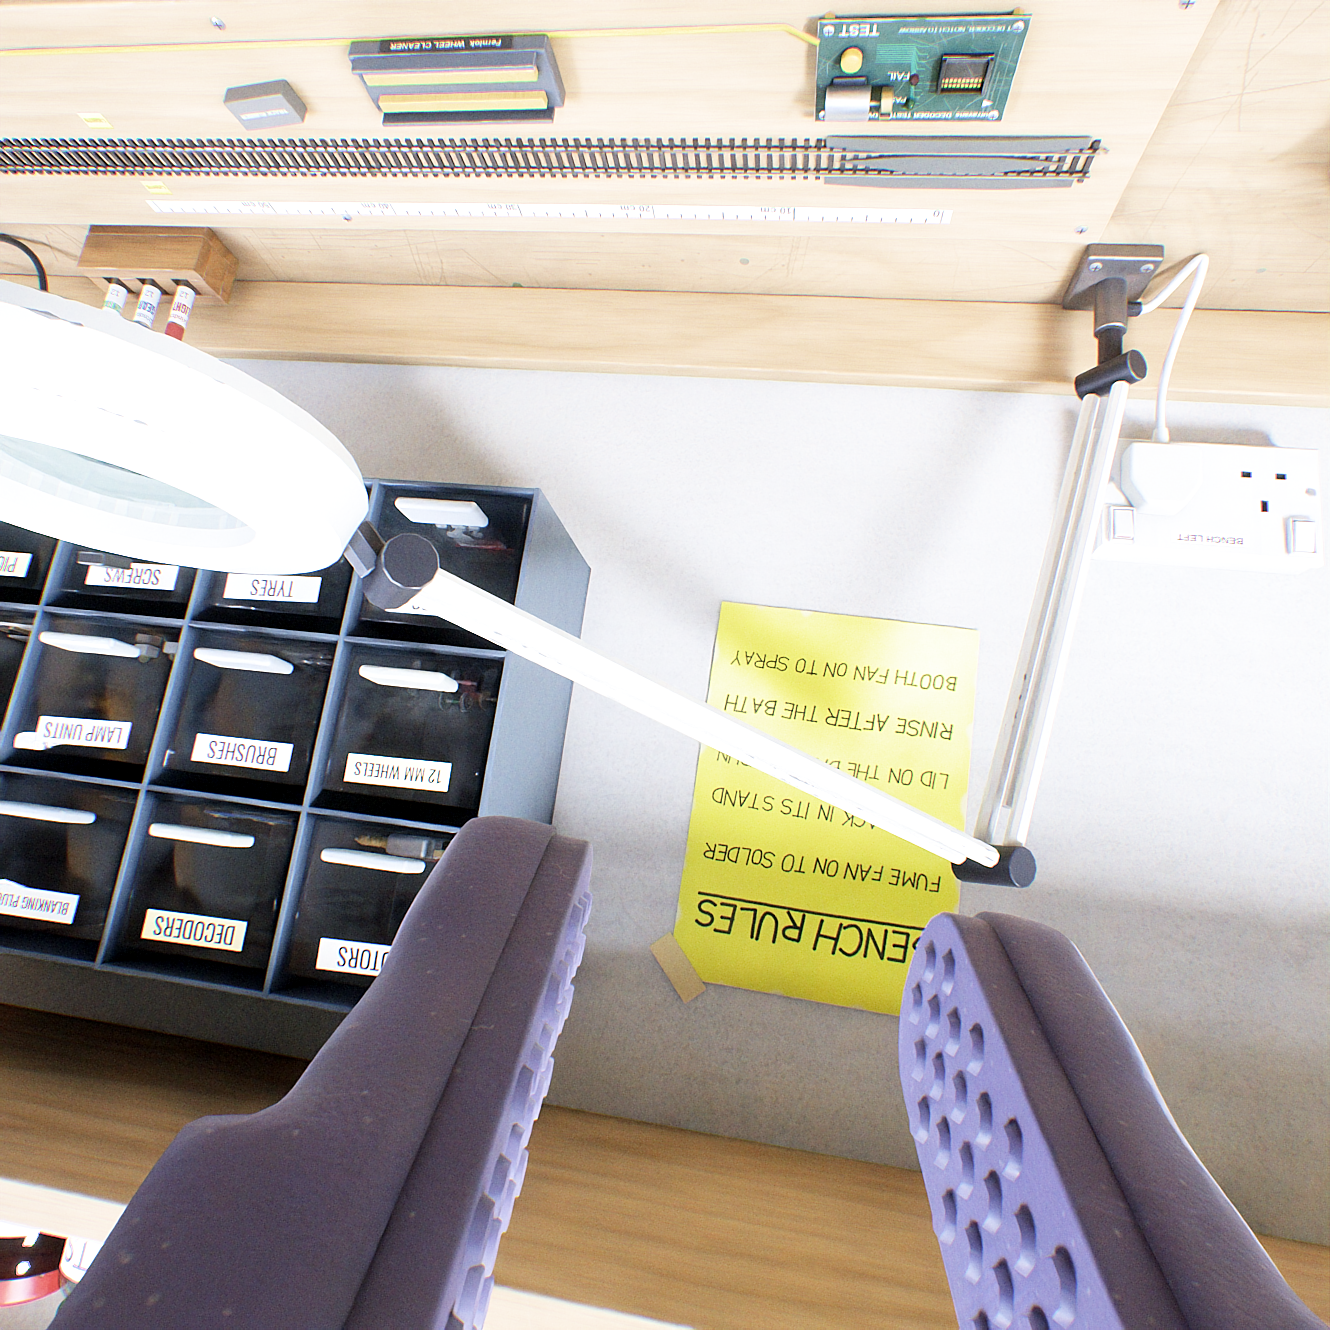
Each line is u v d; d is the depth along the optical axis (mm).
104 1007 644
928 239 617
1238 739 587
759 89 494
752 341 689
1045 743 492
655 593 667
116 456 245
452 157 575
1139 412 652
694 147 538
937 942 72
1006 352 659
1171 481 584
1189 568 619
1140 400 655
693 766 631
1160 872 574
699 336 696
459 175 589
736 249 653
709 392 703
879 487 664
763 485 677
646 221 611
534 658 374
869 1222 453
